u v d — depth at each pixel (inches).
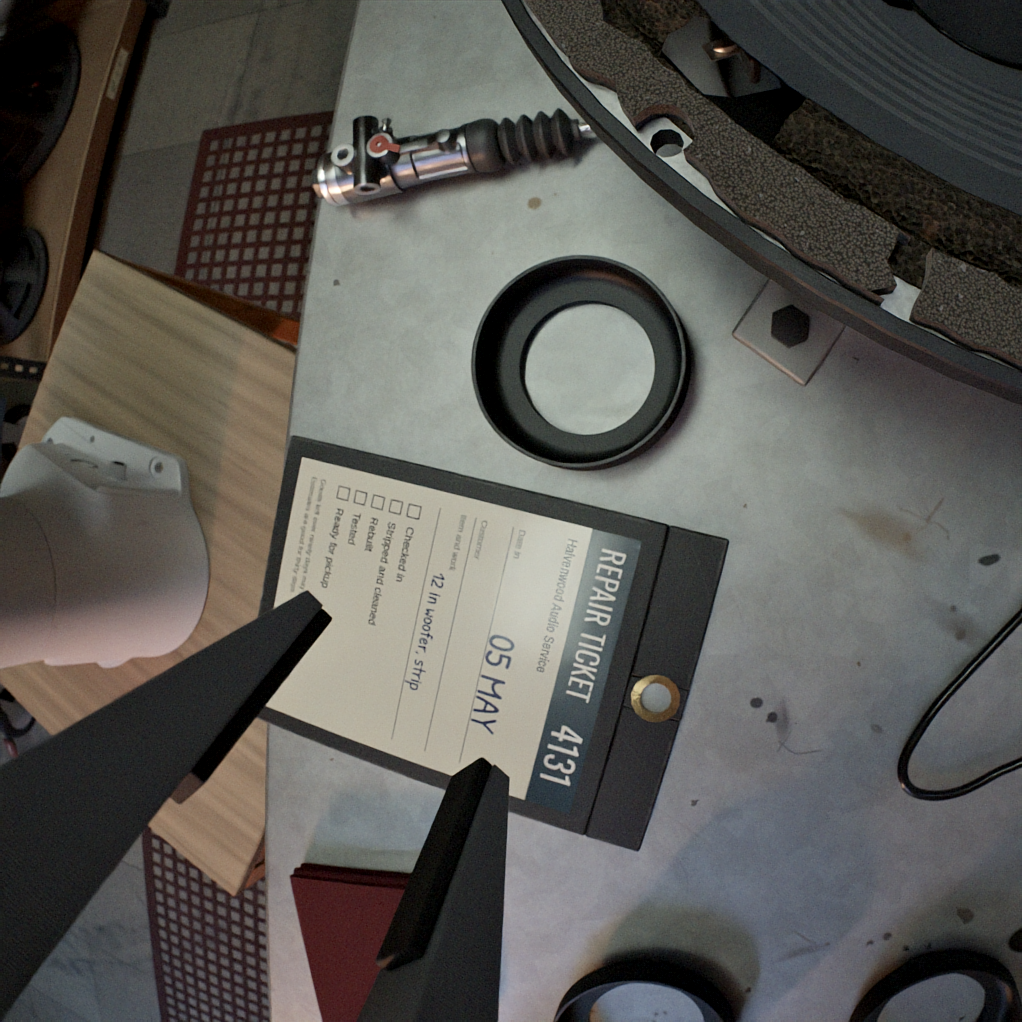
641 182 11.17
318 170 11.59
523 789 11.93
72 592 17.86
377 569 12.49
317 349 12.79
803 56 5.94
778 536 10.82
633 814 11.45
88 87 53.13
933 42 6.87
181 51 55.95
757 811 10.99
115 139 58.05
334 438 12.74
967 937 9.98
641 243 11.22
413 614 12.34
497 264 11.86
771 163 5.49
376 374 12.49
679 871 11.35
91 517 19.09
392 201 12.33
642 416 11.10
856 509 10.48
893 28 6.72
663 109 5.81
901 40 6.63
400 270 12.32
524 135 10.83
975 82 6.47
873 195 5.42
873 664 10.46
